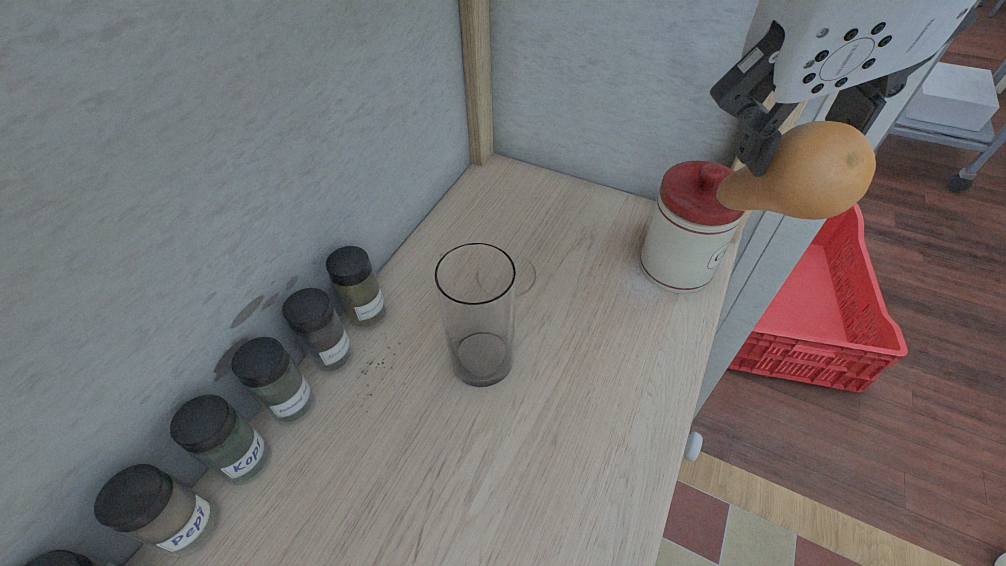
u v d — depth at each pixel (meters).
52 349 0.317
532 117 0.708
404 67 0.539
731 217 0.509
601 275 0.622
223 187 0.386
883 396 1.457
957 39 2.813
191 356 0.413
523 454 0.480
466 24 0.605
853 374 1.408
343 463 0.475
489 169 0.755
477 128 0.711
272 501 0.454
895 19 0.258
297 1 0.391
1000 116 2.343
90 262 0.319
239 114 0.378
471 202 0.708
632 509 0.449
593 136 0.686
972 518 1.254
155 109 0.323
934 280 1.730
